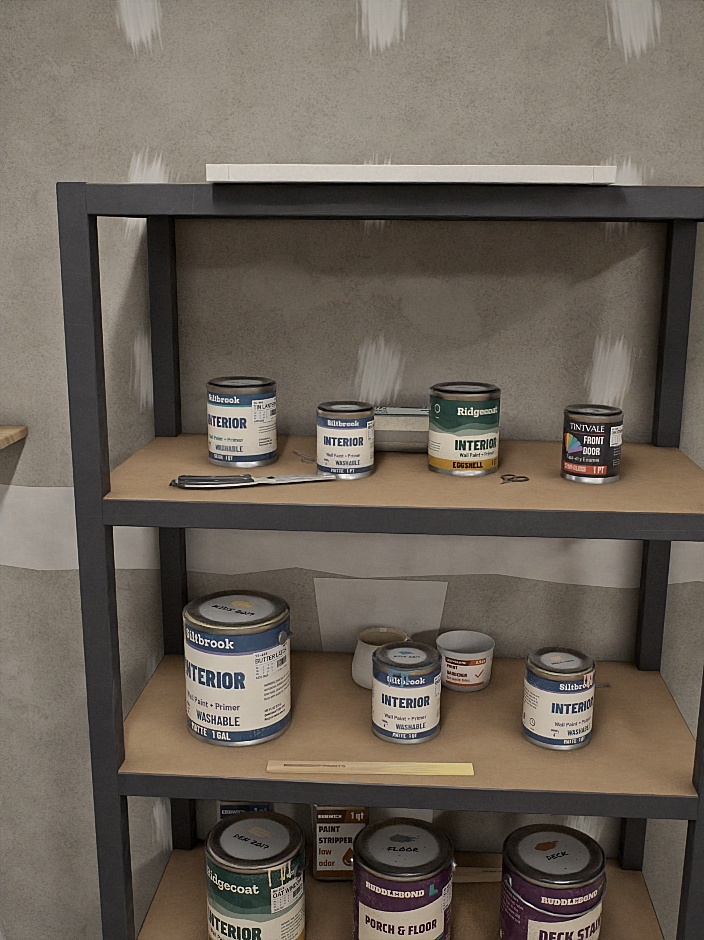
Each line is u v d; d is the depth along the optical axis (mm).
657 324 1714
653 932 1739
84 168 1719
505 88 1642
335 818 1836
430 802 1439
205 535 1858
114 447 1831
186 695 1579
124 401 1810
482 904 1811
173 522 1367
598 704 1683
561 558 1822
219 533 1856
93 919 2073
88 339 1314
